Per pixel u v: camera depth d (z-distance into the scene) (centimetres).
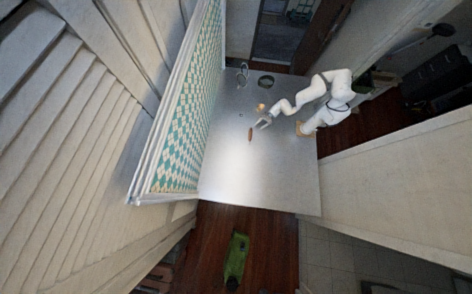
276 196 108.6
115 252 46.1
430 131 72.6
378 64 230.2
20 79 20.5
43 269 27.2
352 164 115.3
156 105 55.3
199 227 181.2
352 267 170.4
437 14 94.6
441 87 226.5
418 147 76.5
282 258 172.0
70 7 24.5
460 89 223.1
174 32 66.1
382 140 94.1
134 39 37.5
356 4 139.9
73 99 28.3
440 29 172.3
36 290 26.4
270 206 106.1
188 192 84.6
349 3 127.8
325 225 132.0
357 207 105.2
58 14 23.4
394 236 80.6
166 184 50.8
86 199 33.9
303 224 184.9
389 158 89.4
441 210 65.0
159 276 119.3
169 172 51.9
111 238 44.1
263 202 106.9
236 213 187.6
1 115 19.9
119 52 35.4
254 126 128.5
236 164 116.3
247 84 144.5
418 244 69.7
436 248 63.9
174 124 50.1
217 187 109.9
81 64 28.3
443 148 67.4
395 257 174.7
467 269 55.3
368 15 123.3
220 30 110.9
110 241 43.9
